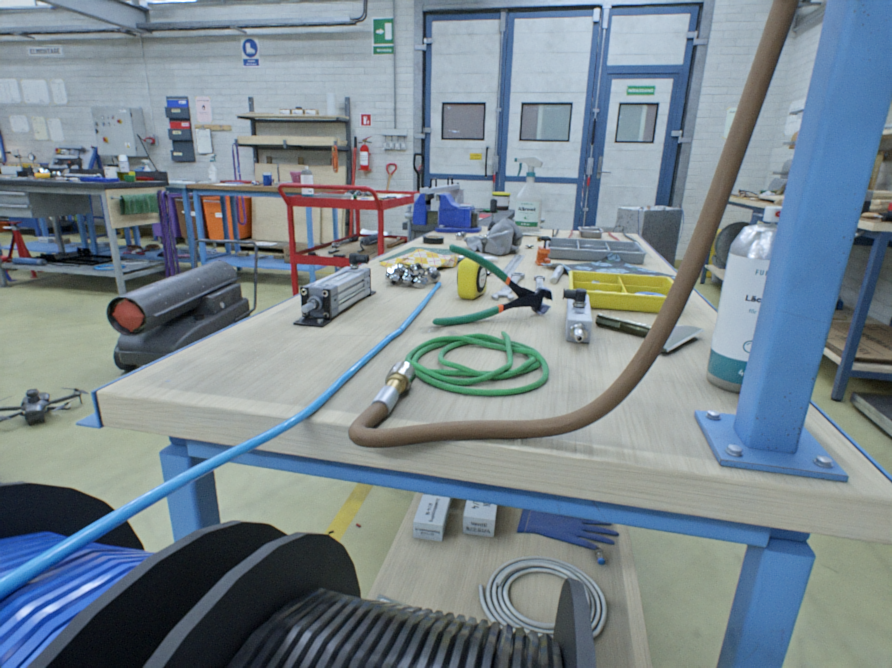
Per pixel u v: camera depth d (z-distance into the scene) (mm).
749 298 513
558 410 496
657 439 447
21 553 256
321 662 196
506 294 911
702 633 1295
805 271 377
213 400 497
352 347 649
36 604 215
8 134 7544
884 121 341
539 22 5647
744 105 363
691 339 715
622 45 5542
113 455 1994
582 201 6097
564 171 6047
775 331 395
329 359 607
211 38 6477
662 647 1254
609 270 1175
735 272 521
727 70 5399
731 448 414
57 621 208
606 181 5980
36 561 231
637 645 981
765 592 450
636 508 453
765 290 415
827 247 369
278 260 4969
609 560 1192
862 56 333
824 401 2637
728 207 5780
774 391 407
